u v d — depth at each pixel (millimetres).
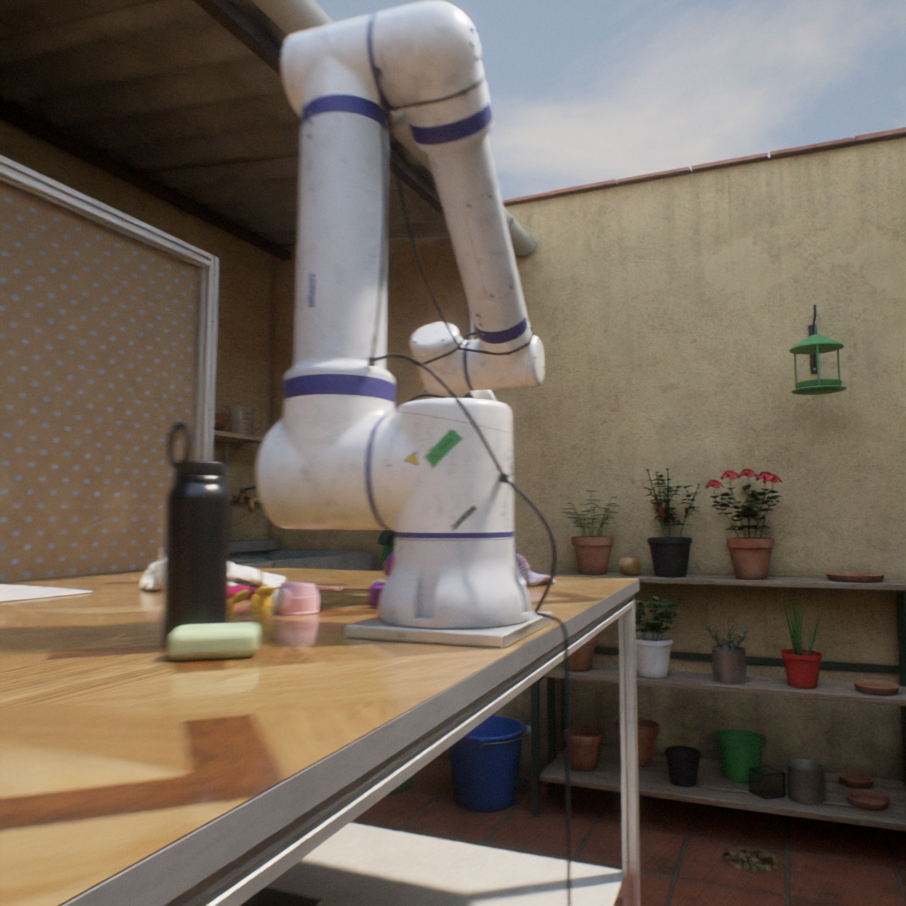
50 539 1742
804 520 2654
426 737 629
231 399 3408
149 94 2229
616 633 2895
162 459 2090
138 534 1997
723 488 2777
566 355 3071
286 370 3652
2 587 1492
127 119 2471
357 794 529
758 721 2661
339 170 1026
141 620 1061
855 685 2246
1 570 1623
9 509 1647
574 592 1431
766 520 2706
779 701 2638
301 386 992
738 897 1981
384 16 1028
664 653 2460
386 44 1017
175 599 850
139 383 2020
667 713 2792
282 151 2509
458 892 1582
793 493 2676
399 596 909
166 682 669
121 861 321
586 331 3044
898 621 2483
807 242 2724
